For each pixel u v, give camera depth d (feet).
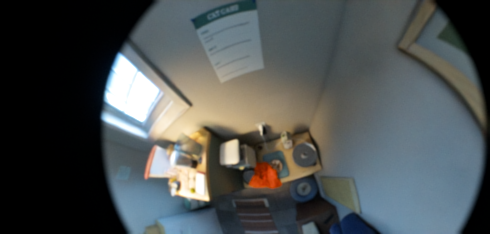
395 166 0.362
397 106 0.301
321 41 0.560
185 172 0.674
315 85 1.305
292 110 1.795
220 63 0.454
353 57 0.505
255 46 0.484
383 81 0.347
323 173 2.483
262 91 1.131
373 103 0.558
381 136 0.545
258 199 2.862
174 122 0.486
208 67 0.399
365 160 0.816
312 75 1.095
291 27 0.373
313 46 0.631
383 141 0.524
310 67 0.950
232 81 0.756
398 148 0.344
